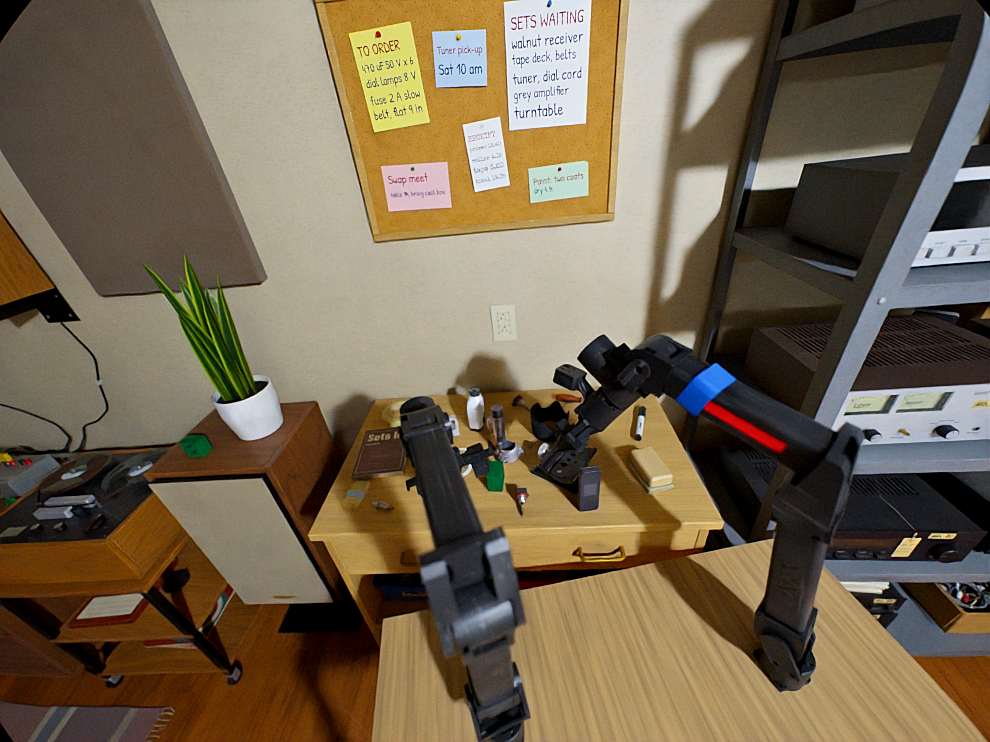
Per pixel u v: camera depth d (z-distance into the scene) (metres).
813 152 0.891
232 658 1.322
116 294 1.084
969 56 0.444
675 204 0.956
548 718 0.609
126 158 0.898
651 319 1.120
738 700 0.609
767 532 0.882
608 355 0.605
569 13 0.766
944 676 1.200
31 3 0.750
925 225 0.532
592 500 0.813
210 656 1.245
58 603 1.265
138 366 1.260
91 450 1.470
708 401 0.501
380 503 0.884
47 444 1.459
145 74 0.814
